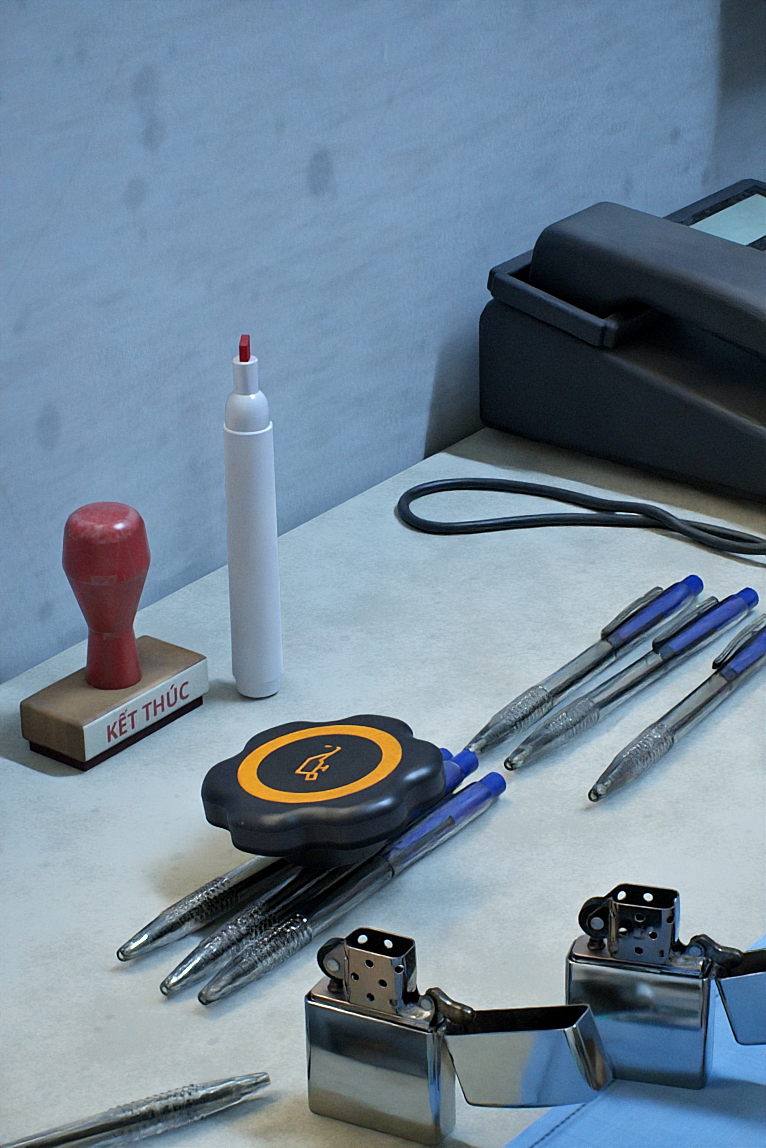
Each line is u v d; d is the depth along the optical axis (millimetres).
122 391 1023
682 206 1278
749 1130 764
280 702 985
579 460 1158
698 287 1100
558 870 886
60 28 954
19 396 983
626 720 969
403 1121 764
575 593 1053
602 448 1140
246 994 830
